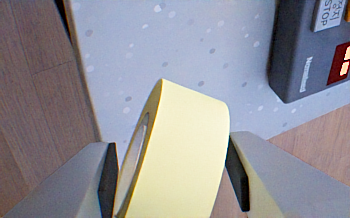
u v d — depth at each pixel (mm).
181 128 116
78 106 1478
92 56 335
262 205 98
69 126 1505
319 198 87
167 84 127
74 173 102
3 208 1528
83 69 338
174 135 114
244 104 484
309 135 2505
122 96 378
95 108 368
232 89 457
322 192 90
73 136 1544
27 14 1161
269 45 448
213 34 396
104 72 351
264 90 488
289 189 92
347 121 2651
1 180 1448
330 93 567
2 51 1176
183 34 376
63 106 1438
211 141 119
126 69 363
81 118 1518
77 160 112
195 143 116
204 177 114
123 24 334
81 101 1473
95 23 318
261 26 425
